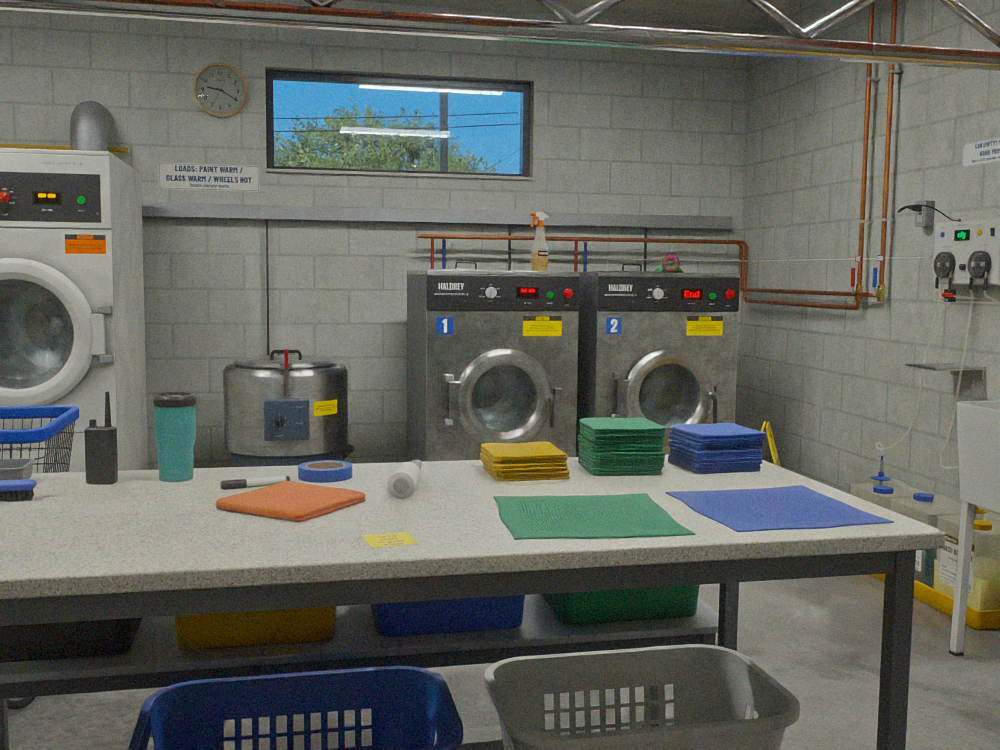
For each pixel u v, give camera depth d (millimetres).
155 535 1602
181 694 1956
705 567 1633
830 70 5384
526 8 5923
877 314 4981
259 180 5787
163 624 2439
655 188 6298
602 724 2142
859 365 5141
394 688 2052
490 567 1516
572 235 6214
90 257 4381
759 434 2162
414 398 5395
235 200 5769
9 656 2188
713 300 5206
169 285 5738
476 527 1674
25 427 4393
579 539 1606
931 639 3664
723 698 2160
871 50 282
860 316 5128
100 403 4449
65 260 4361
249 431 4950
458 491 1949
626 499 1879
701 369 5172
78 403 4430
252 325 5858
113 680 2213
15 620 1414
